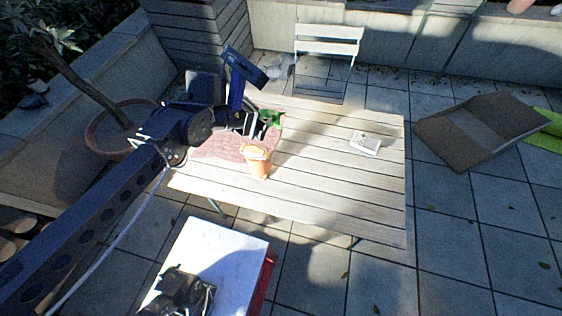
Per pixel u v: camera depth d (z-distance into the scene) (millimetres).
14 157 1186
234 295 591
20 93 1390
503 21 1656
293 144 887
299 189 783
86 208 225
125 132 1377
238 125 454
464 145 1436
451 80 2086
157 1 1612
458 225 1383
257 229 1413
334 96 1382
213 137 919
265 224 1429
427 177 1564
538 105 1882
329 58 2326
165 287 434
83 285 1279
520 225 1369
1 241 946
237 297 589
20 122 1239
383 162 829
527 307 1152
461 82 2067
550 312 1138
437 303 1174
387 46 2071
